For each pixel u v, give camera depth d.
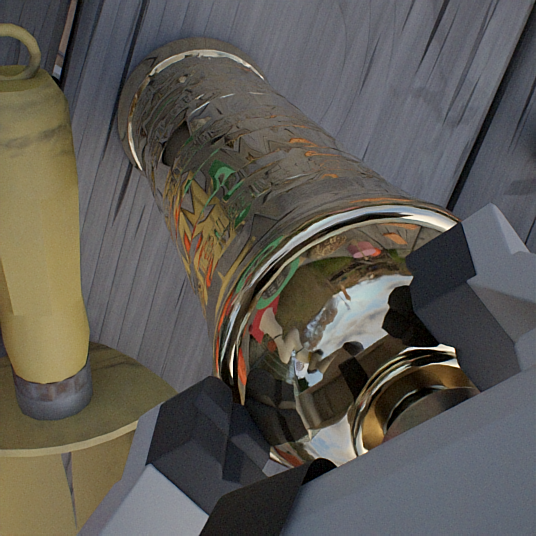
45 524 0.346
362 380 0.125
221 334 0.140
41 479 0.338
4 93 0.216
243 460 0.130
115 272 0.312
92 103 0.285
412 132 0.322
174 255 0.316
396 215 0.138
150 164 0.233
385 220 0.137
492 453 0.067
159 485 0.124
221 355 0.140
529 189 0.347
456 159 0.332
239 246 0.150
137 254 0.312
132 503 0.121
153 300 0.321
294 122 0.196
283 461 0.142
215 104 0.216
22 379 0.269
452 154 0.331
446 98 0.320
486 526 0.062
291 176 0.161
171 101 0.238
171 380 0.337
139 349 0.328
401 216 0.138
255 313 0.135
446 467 0.070
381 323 0.125
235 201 0.165
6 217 0.231
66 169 0.233
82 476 0.345
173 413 0.132
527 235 0.356
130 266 0.313
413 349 0.125
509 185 0.344
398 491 0.071
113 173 0.297
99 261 0.308
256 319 0.135
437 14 0.305
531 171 0.343
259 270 0.136
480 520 0.063
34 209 0.230
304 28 0.294
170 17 0.280
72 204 0.240
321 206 0.139
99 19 0.274
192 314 0.328
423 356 0.124
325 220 0.136
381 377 0.124
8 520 0.325
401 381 0.123
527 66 0.327
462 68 0.316
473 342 0.110
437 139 0.326
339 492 0.076
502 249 0.105
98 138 0.290
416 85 0.315
